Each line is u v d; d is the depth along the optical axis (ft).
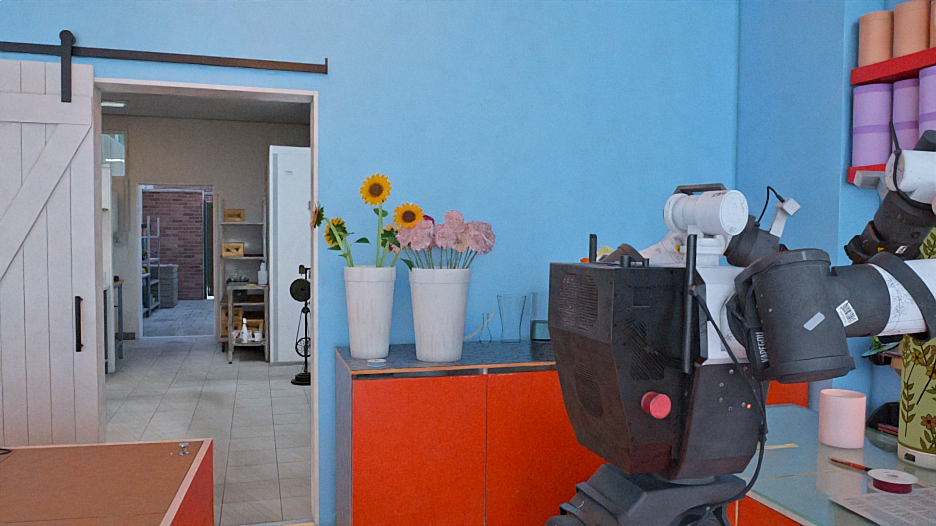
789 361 2.611
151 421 17.160
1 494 4.582
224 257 27.016
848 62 10.616
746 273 2.855
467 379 9.513
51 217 9.536
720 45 12.824
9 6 9.422
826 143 10.932
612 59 12.180
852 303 2.621
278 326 24.527
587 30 12.010
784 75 11.798
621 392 2.985
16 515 4.247
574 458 10.060
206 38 10.202
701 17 12.674
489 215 11.648
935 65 9.168
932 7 9.216
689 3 12.585
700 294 2.981
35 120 9.370
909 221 3.627
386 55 11.003
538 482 9.909
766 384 3.139
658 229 12.623
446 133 11.358
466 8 11.352
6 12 9.415
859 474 5.050
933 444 5.060
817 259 2.659
